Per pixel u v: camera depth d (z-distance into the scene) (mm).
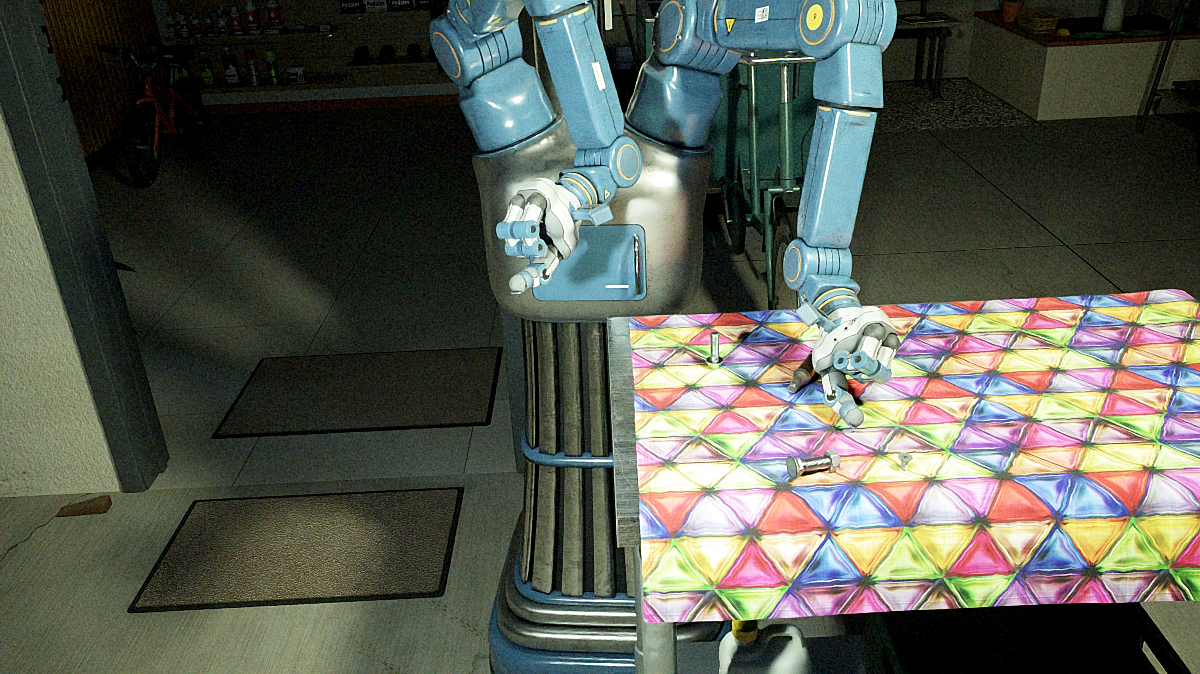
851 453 1140
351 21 6241
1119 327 1394
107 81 5556
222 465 2726
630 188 1512
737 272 3779
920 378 1289
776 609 1066
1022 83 5667
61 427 2547
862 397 1252
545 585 1844
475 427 2846
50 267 2356
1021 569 1057
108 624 2177
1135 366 1293
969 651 1660
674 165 1526
